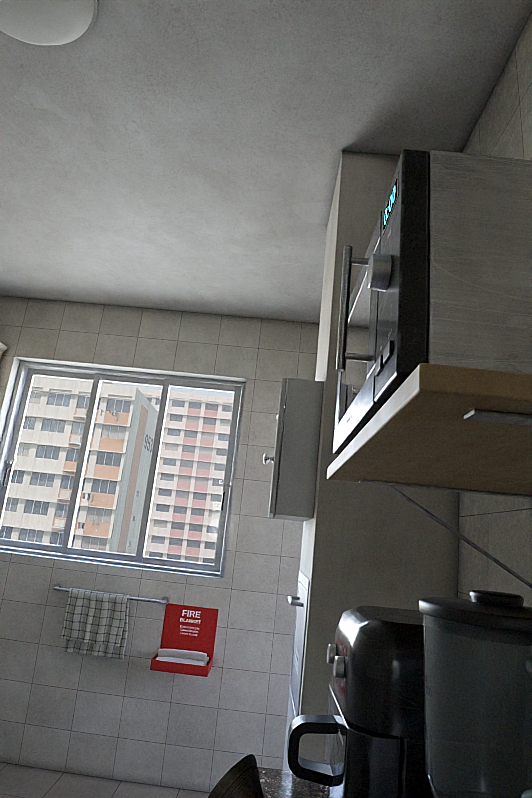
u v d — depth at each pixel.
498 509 1.156
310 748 1.245
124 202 2.130
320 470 1.431
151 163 1.880
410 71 1.395
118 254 2.557
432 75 1.399
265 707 2.566
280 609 2.693
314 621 1.326
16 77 1.542
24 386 3.180
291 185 1.923
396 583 1.349
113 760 2.502
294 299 2.844
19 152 1.881
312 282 2.635
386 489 1.415
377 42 1.322
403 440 0.600
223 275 2.661
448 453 0.648
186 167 1.883
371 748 0.650
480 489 0.952
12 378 3.086
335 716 0.779
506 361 0.495
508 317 0.507
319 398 1.559
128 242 2.437
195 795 2.418
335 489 1.417
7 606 2.702
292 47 1.364
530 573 0.983
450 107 1.497
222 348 3.087
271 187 1.946
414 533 1.383
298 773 0.743
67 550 2.889
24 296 3.171
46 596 2.716
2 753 2.510
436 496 1.409
